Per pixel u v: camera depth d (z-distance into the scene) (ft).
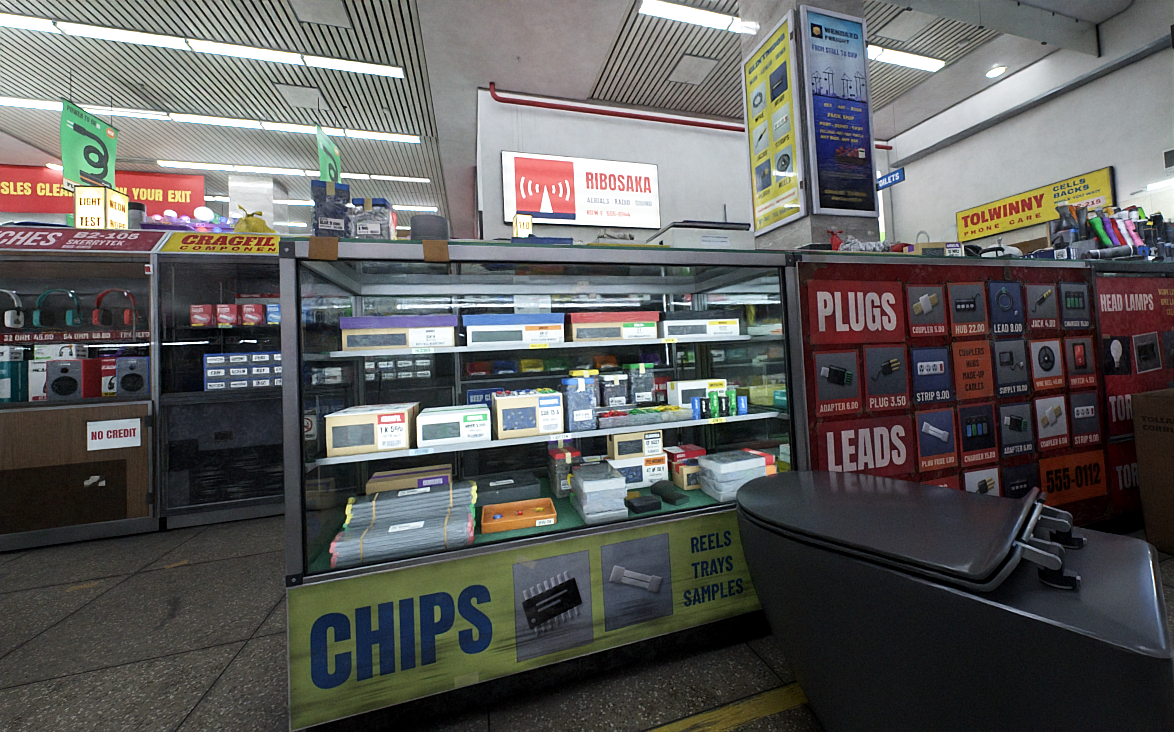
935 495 2.613
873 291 3.807
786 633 2.420
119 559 5.349
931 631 1.843
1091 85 19.191
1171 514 4.257
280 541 5.667
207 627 3.836
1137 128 17.923
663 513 3.170
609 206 22.405
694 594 3.180
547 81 20.778
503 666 2.766
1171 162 16.861
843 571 2.112
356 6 16.092
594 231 22.307
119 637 3.751
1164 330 5.164
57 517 5.795
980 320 4.185
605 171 22.436
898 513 2.373
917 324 3.937
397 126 24.389
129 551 5.578
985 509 2.358
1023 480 4.252
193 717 2.842
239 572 4.852
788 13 12.498
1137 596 1.668
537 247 2.969
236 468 6.508
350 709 2.508
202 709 2.905
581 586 2.938
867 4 17.173
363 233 2.736
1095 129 19.119
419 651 2.629
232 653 3.467
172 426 6.308
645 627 3.057
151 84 19.868
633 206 22.803
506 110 21.274
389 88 21.135
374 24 16.985
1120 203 18.466
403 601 2.617
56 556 5.531
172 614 4.070
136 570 5.025
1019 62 21.062
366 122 23.836
